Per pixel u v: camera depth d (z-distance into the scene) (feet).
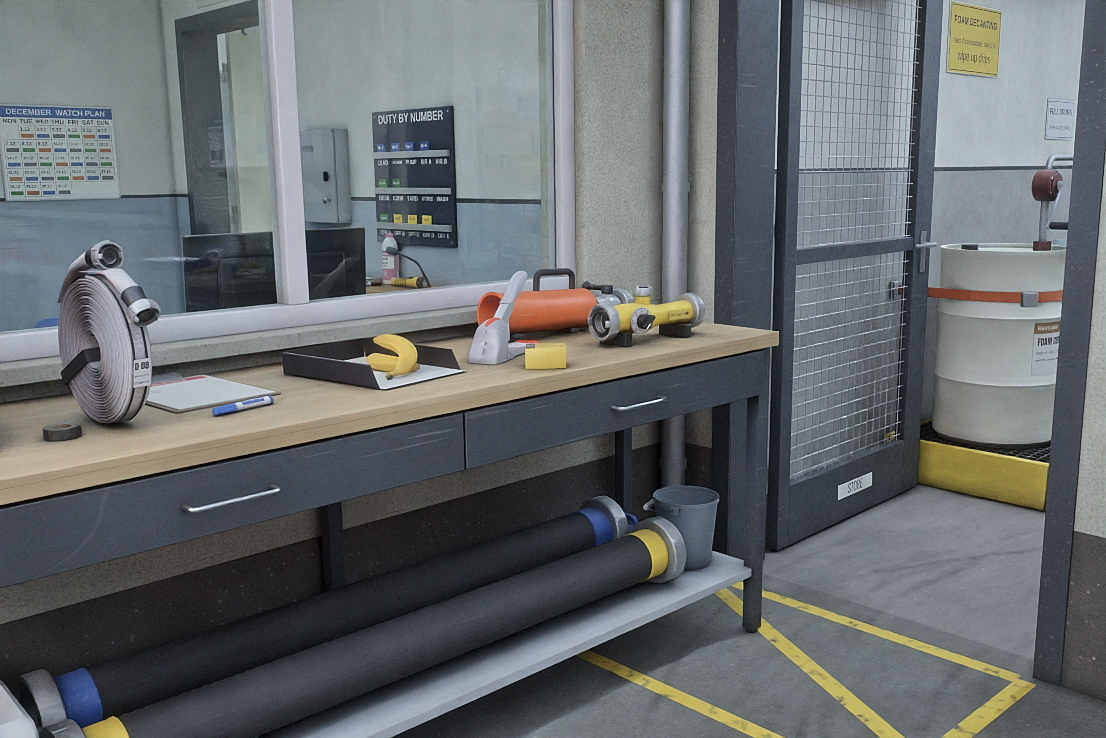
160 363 7.436
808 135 12.777
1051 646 8.864
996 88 16.021
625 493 10.945
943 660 9.362
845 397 14.143
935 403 14.696
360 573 9.030
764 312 11.213
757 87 10.632
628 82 10.520
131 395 5.925
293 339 8.138
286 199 8.260
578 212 10.417
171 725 6.289
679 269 10.902
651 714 8.495
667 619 10.288
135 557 7.645
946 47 14.811
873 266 12.897
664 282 10.994
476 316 9.367
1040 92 17.105
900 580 11.189
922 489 14.340
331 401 6.761
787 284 11.447
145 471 5.592
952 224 15.601
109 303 5.886
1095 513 8.469
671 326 9.253
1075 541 8.610
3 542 5.156
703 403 8.852
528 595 8.199
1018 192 17.010
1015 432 13.884
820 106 12.873
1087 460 8.457
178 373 7.484
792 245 11.423
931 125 13.387
